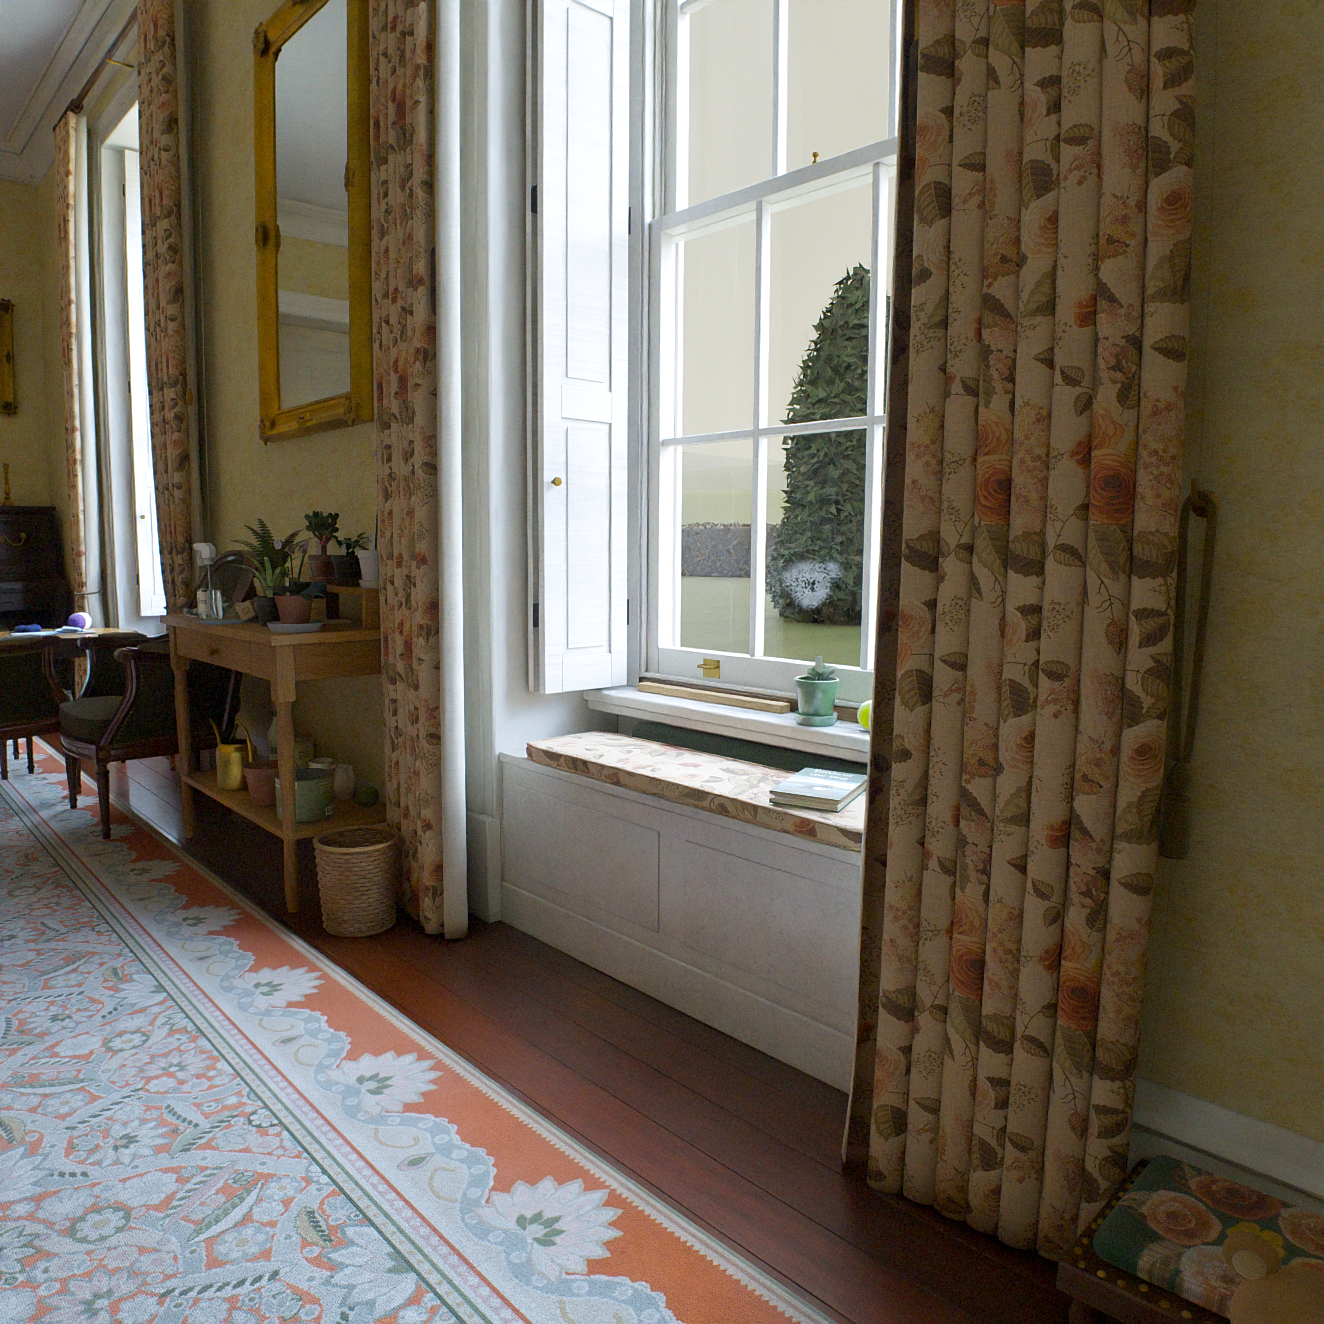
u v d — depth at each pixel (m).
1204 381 1.227
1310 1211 1.128
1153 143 1.105
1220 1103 1.276
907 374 1.413
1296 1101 1.206
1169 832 1.262
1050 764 1.244
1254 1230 1.097
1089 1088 1.265
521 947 2.396
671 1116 1.675
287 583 2.554
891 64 2.060
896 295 1.396
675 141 2.543
